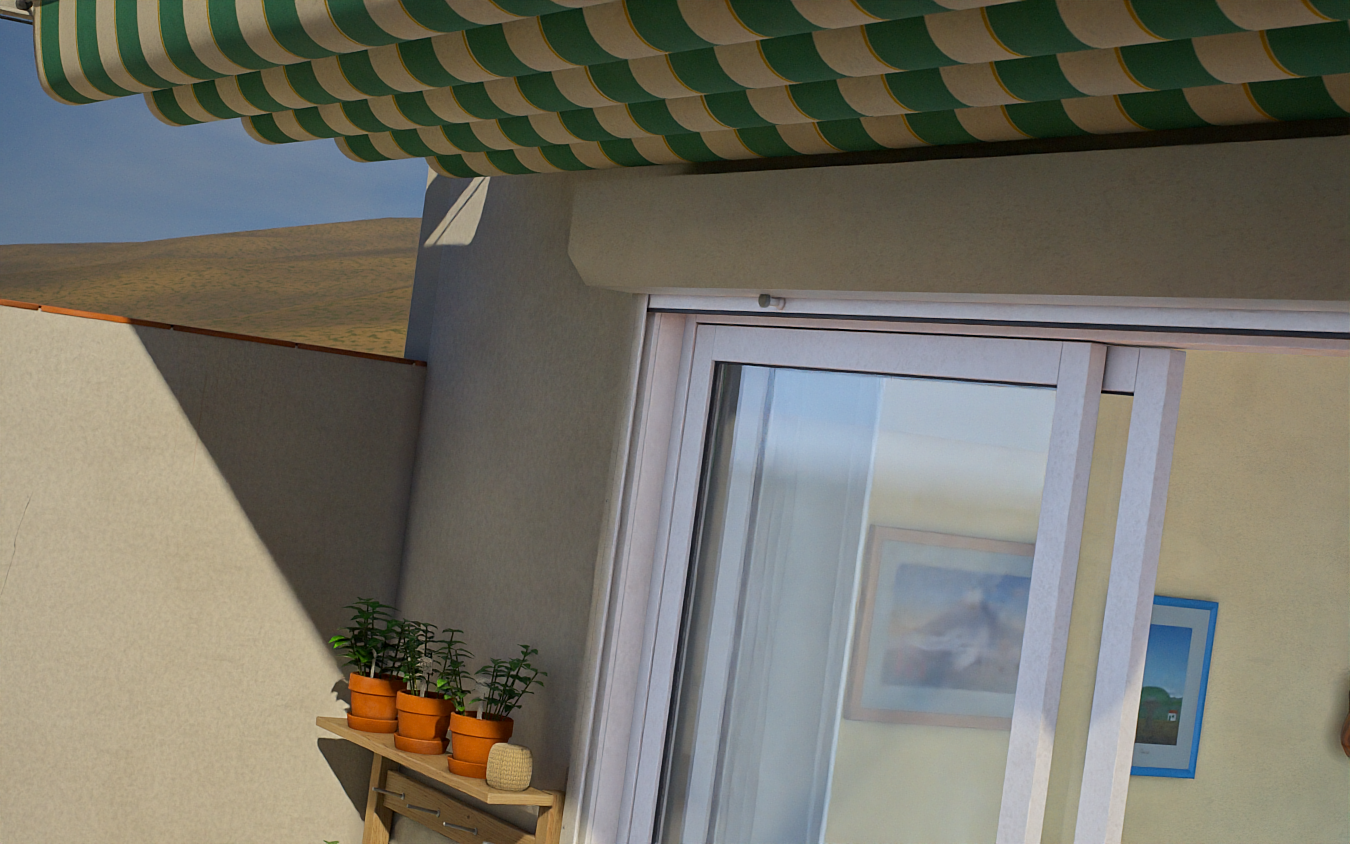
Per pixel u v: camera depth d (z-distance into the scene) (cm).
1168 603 568.8
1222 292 258.6
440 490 454.2
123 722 439.4
